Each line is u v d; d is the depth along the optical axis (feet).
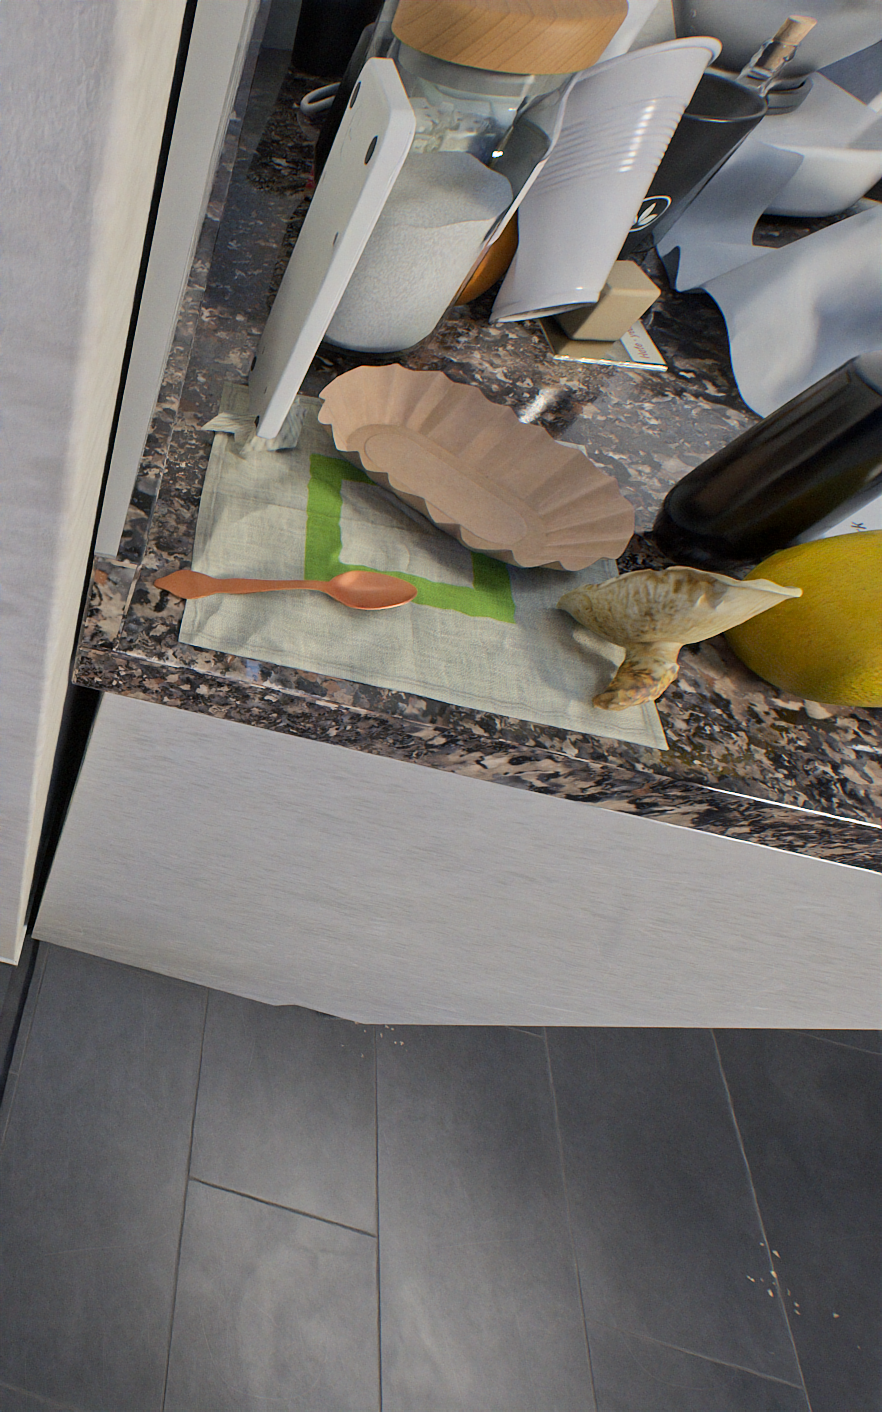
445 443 0.976
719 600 0.645
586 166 0.944
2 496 0.379
